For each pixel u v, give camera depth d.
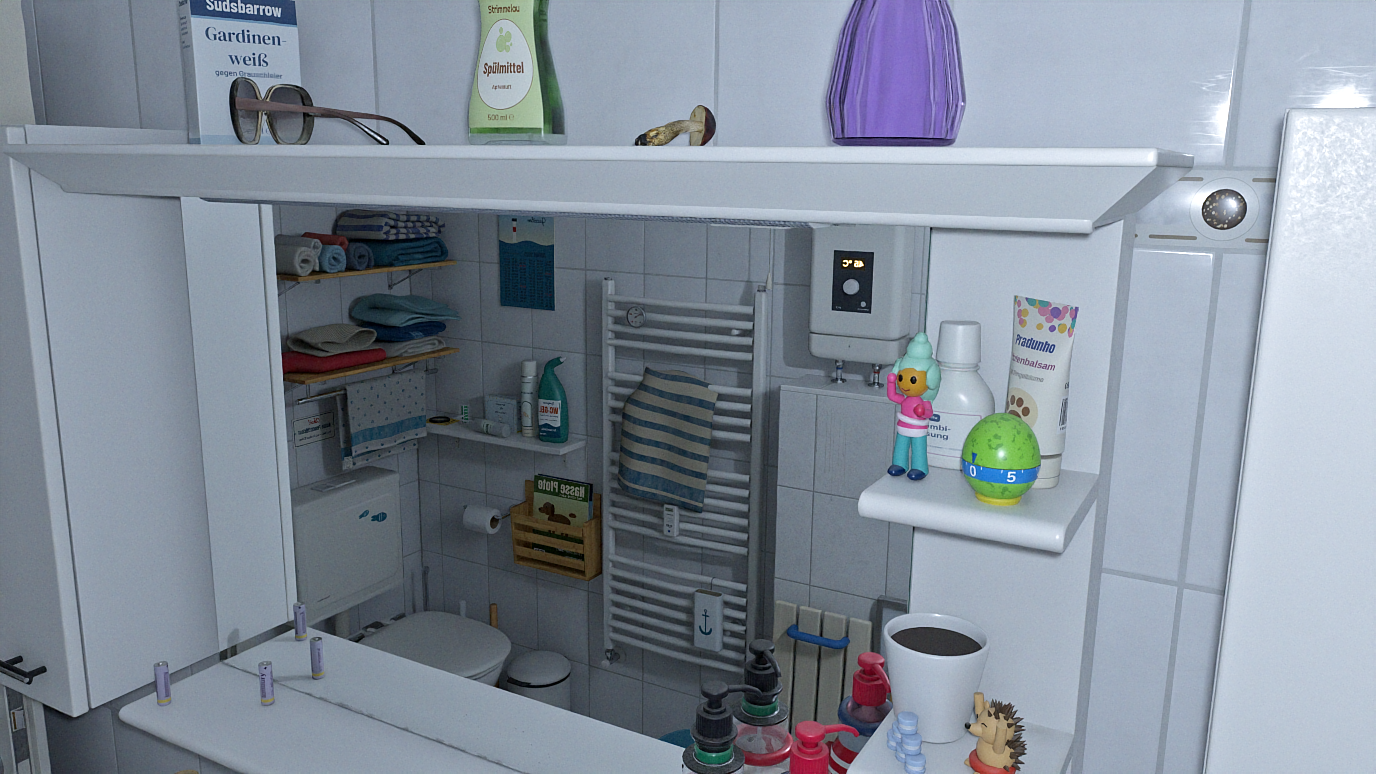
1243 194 0.722
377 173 0.816
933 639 0.782
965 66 0.799
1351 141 0.497
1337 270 0.509
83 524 1.159
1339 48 0.681
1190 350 0.756
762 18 0.873
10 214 1.066
